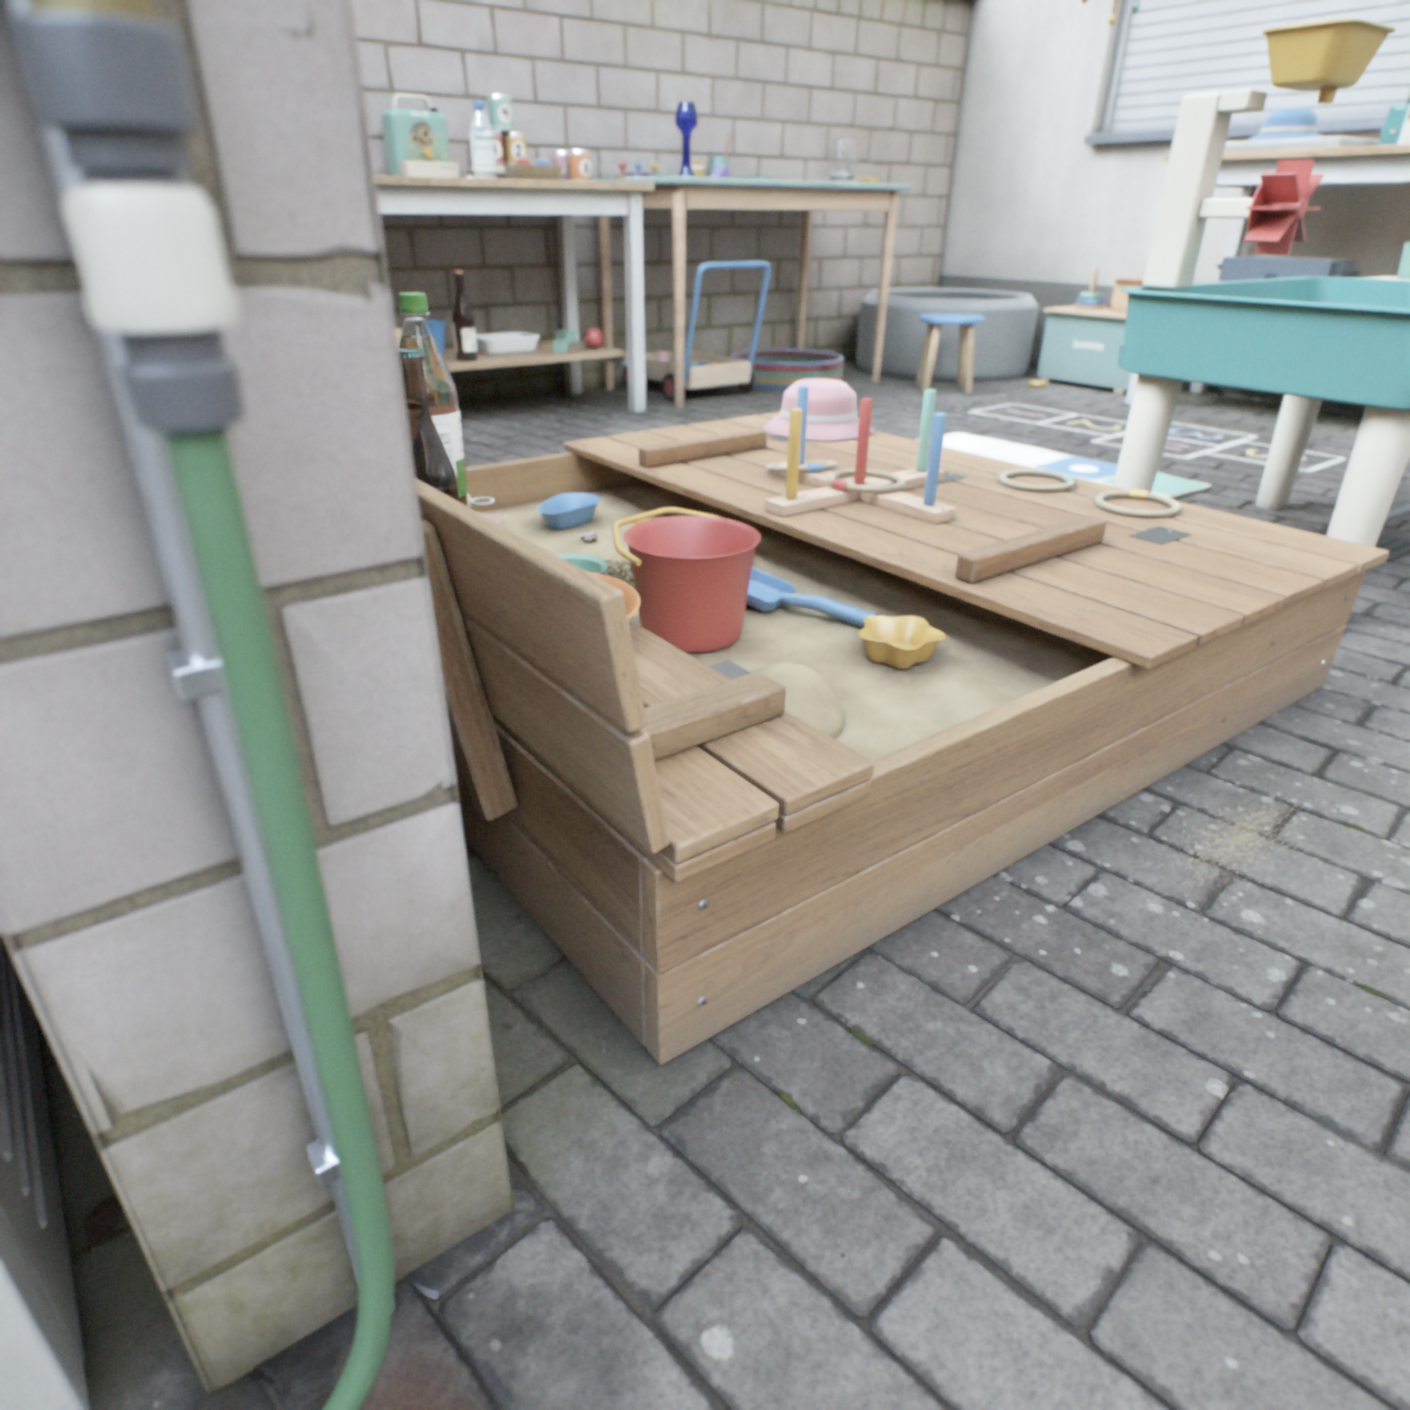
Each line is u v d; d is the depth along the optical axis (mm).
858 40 3807
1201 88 3543
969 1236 637
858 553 1263
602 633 539
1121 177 3770
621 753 595
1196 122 1571
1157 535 1321
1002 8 3972
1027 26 3908
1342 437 2981
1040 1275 614
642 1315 593
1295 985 848
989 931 908
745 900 741
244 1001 462
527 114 3162
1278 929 914
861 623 1252
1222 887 976
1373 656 1489
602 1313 590
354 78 341
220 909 435
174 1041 447
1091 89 3770
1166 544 1289
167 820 405
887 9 3832
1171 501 1444
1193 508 1449
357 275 370
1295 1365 566
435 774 477
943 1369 563
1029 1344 576
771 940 784
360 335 376
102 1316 587
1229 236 3437
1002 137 4129
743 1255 624
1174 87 3592
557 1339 577
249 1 315
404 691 449
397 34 2852
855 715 1044
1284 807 1103
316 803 447
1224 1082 751
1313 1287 612
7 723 354
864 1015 812
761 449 1792
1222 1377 560
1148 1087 747
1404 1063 770
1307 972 861
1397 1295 604
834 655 1187
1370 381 1422
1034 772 948
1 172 295
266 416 367
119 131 218
